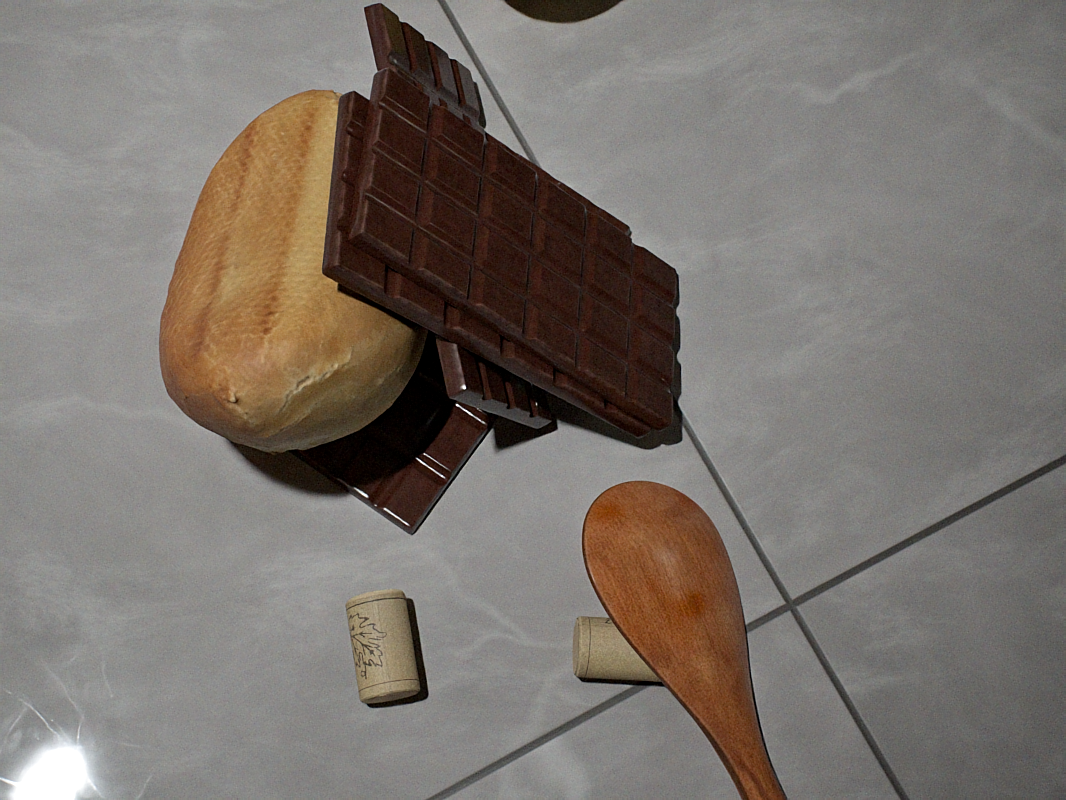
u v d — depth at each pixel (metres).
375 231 0.562
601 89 0.714
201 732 0.620
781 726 0.637
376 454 0.649
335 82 0.704
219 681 0.626
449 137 0.608
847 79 0.725
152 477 0.647
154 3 0.709
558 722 0.631
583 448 0.664
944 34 0.735
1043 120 0.726
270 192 0.603
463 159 0.613
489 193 0.615
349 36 0.711
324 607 0.637
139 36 0.703
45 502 0.641
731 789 0.629
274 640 0.632
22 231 0.673
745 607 0.650
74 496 0.642
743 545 0.658
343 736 0.623
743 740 0.617
